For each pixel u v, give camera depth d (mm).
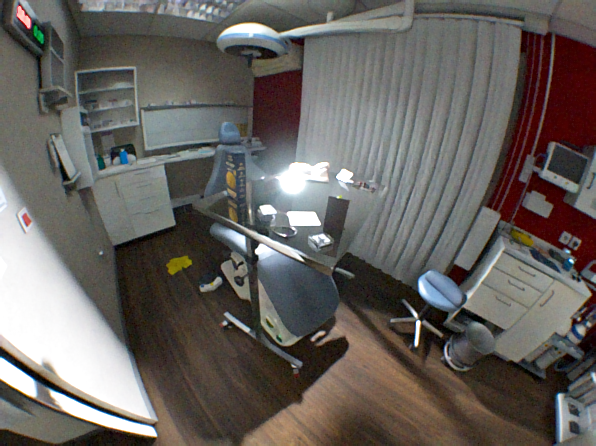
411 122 1267
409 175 1415
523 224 920
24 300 236
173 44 1536
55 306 380
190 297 1428
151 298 1335
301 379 972
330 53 1471
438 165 1222
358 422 732
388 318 1397
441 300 981
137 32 1157
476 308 1009
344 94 1573
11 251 235
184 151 2191
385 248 1781
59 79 516
